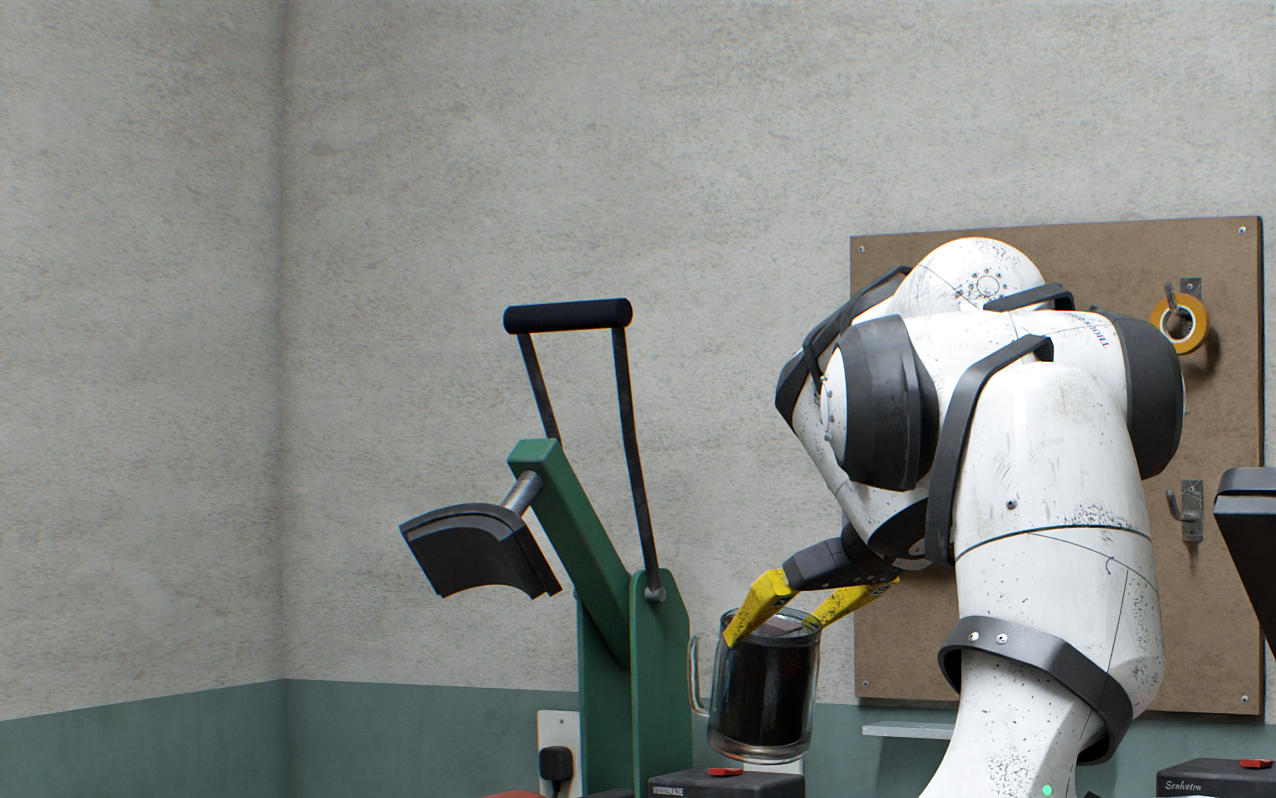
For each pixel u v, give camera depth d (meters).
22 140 2.419
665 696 2.426
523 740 2.741
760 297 2.534
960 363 1.350
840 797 2.557
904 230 2.449
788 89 2.491
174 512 2.706
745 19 2.506
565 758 2.679
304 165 2.809
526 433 2.692
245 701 2.838
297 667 2.893
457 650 2.771
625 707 2.477
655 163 2.576
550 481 2.260
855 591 2.026
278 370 2.857
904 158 2.439
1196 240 2.292
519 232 2.668
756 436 2.554
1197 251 2.293
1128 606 1.260
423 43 2.707
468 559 2.206
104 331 2.574
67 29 2.460
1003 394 1.286
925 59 2.416
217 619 2.785
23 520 2.480
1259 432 2.289
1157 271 2.314
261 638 2.860
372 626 2.828
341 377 2.811
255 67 2.764
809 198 2.494
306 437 2.847
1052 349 1.357
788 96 2.492
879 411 1.343
